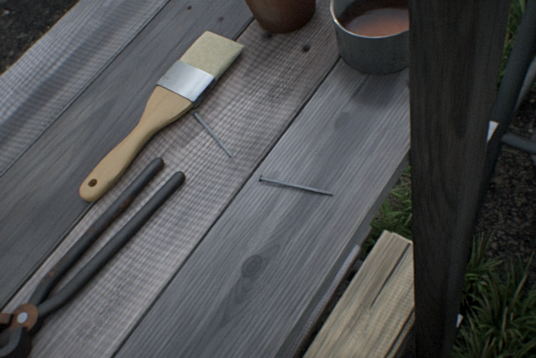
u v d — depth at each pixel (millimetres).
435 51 365
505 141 978
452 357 938
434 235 569
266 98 539
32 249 504
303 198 472
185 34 612
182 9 634
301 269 439
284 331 416
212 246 467
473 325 940
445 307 705
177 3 641
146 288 459
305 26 578
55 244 503
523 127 1312
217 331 428
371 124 497
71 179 537
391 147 480
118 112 571
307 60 553
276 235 460
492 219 1213
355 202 460
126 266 474
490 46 366
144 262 472
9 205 537
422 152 464
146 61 602
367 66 519
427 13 344
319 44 561
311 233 453
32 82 622
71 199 525
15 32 1913
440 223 541
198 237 474
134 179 511
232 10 616
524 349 993
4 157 571
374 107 506
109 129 561
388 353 848
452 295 698
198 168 512
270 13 551
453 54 358
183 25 620
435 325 781
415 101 417
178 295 450
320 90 530
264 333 419
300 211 466
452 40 349
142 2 655
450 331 837
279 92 539
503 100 939
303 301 425
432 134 437
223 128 530
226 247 463
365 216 455
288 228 461
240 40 588
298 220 462
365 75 528
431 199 516
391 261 908
